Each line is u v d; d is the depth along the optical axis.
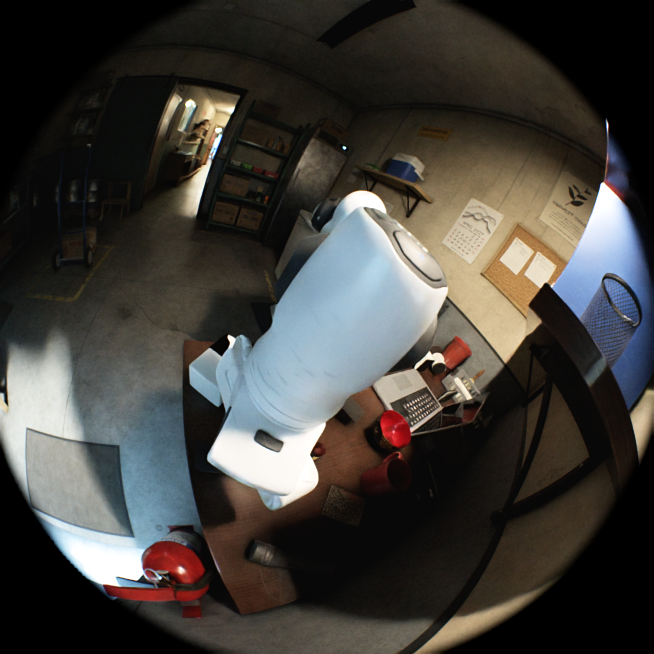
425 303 0.089
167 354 1.076
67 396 0.466
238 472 0.102
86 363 0.664
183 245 1.974
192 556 0.166
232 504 0.258
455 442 0.644
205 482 0.265
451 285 1.265
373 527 0.314
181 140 3.088
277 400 0.124
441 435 0.643
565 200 0.495
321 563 0.205
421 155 1.411
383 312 0.088
